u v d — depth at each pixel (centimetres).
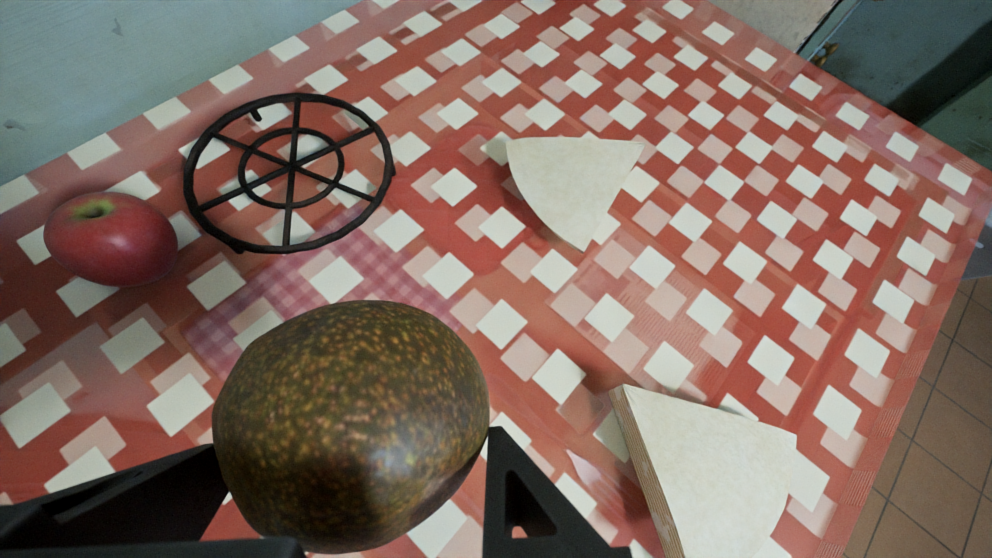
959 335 125.6
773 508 26.9
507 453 11.0
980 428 114.3
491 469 10.5
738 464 27.3
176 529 10.7
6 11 29.6
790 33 53.6
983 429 114.2
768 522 26.6
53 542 7.9
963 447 111.6
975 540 102.4
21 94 33.1
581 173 35.9
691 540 25.3
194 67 41.1
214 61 42.1
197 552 6.6
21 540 7.5
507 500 10.7
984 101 118.3
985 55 124.2
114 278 28.3
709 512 26.0
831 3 49.0
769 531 26.5
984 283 134.4
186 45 39.3
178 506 10.8
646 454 27.5
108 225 26.8
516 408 41.3
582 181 35.6
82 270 27.2
